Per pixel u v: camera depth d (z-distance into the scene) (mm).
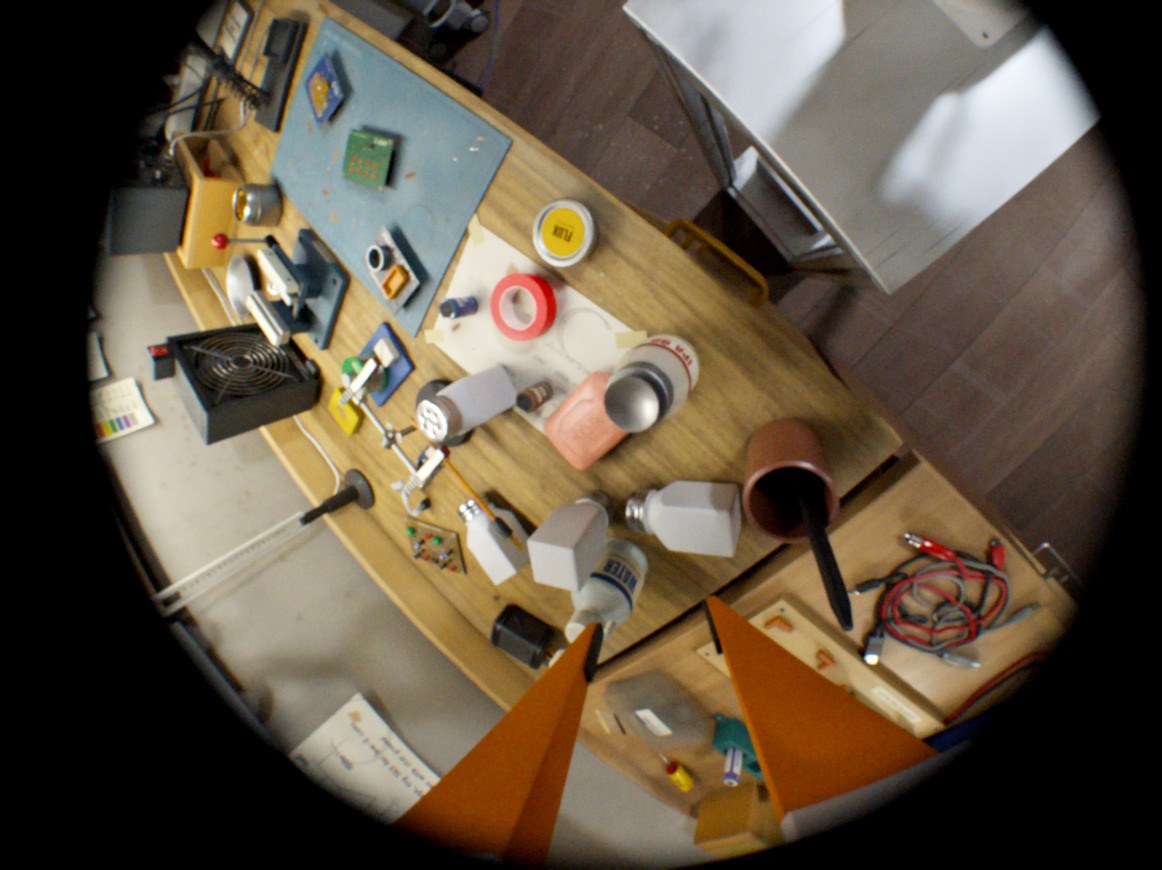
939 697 299
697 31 262
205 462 449
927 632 296
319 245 464
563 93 1123
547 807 55
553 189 342
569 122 1135
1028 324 813
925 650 292
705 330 320
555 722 74
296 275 420
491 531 395
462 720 420
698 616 394
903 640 303
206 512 407
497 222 369
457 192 375
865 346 975
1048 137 194
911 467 284
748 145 981
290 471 517
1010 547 261
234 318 608
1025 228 778
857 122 240
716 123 514
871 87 231
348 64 400
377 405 473
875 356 970
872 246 253
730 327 313
